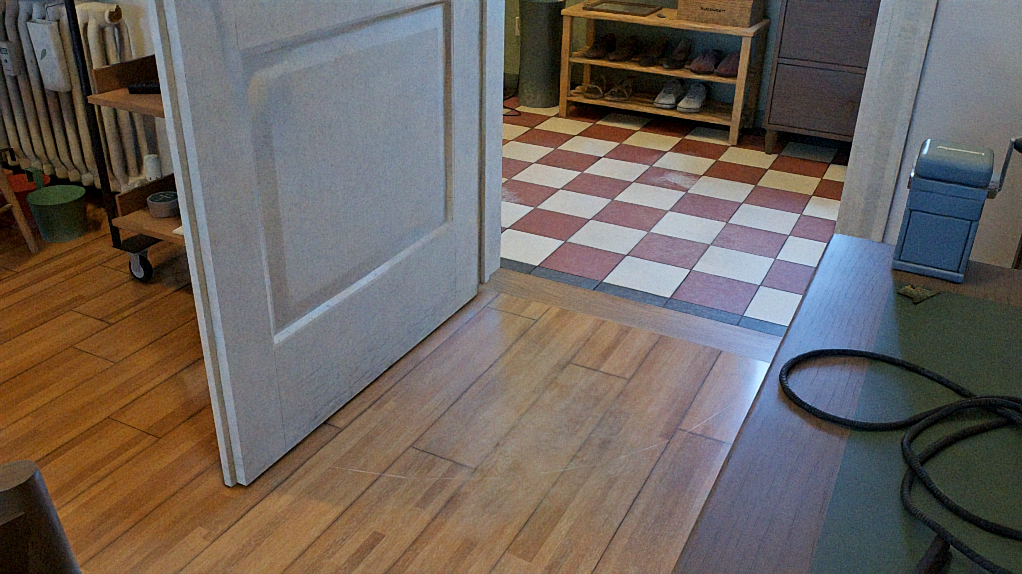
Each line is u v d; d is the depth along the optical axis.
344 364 1.859
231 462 1.630
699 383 2.017
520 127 3.740
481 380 2.008
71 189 2.682
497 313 2.289
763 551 0.504
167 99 1.310
